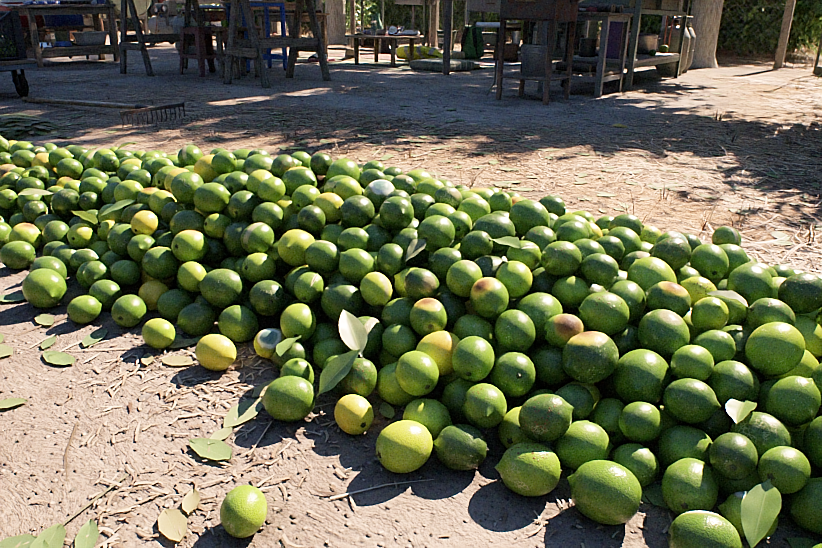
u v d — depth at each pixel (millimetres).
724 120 3441
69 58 7310
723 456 676
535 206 1148
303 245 1106
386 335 922
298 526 686
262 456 794
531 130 2987
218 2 12187
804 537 670
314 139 2709
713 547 600
